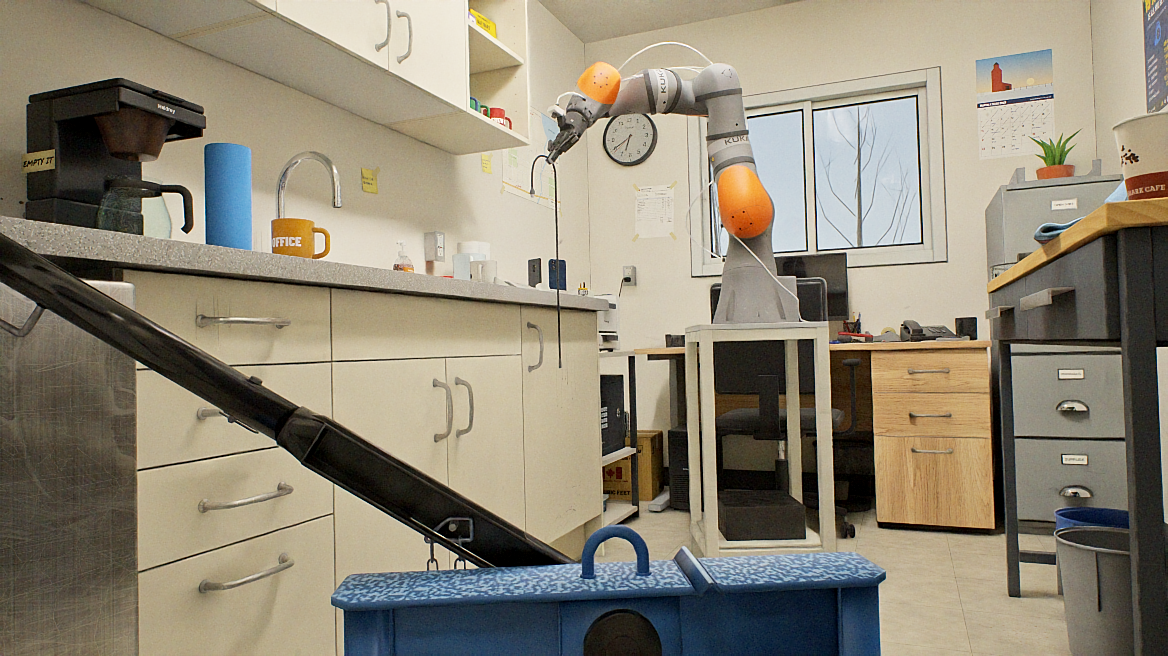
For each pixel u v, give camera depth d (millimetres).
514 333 2124
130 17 1685
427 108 2365
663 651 677
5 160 1464
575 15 3866
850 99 3722
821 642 694
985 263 3432
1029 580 2296
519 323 2153
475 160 3094
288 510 1330
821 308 2724
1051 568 2409
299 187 2180
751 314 2297
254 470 1264
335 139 2327
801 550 2203
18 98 1490
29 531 901
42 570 913
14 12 1488
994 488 3402
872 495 3603
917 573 2392
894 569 2439
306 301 1387
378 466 771
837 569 708
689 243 3975
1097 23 3185
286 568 1267
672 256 4010
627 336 4103
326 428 737
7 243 729
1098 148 3240
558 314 2243
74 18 1597
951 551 2630
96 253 987
